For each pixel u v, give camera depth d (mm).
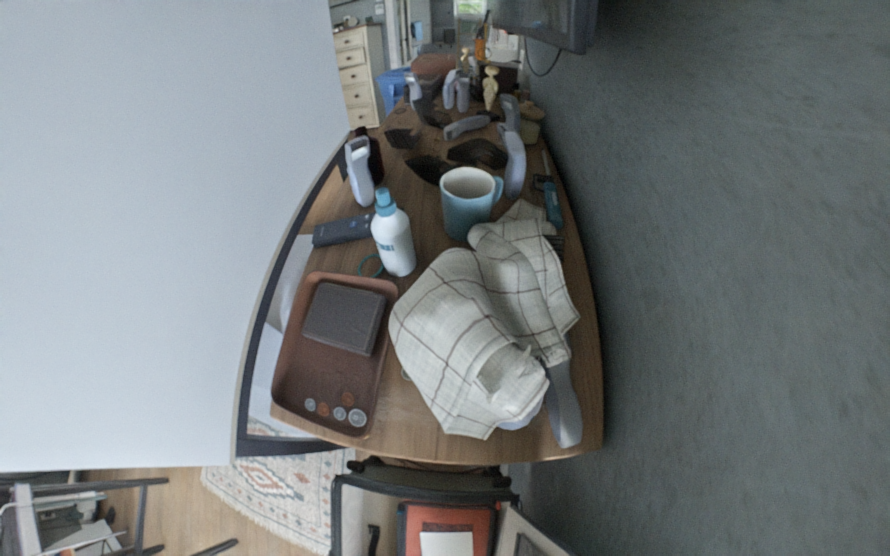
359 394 299
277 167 434
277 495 686
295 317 337
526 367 166
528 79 804
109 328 76
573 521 251
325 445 655
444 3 2504
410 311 213
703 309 152
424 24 2835
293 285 1106
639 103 217
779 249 60
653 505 119
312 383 302
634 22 142
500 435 276
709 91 92
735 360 97
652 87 176
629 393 260
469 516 334
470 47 3316
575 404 254
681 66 111
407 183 516
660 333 222
